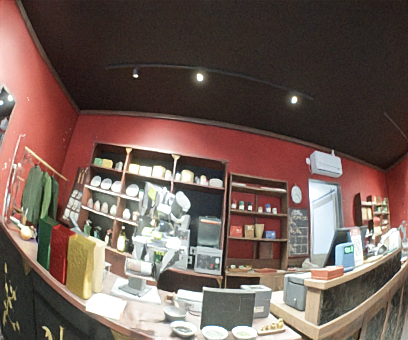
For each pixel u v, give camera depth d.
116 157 2.584
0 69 0.694
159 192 0.666
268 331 0.437
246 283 2.061
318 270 0.426
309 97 1.904
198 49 1.741
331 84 1.612
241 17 1.344
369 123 1.783
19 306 0.292
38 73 1.532
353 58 1.164
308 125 2.393
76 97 2.529
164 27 1.535
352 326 0.295
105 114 2.836
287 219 2.144
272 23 1.306
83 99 2.584
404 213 1.616
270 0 1.121
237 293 0.529
